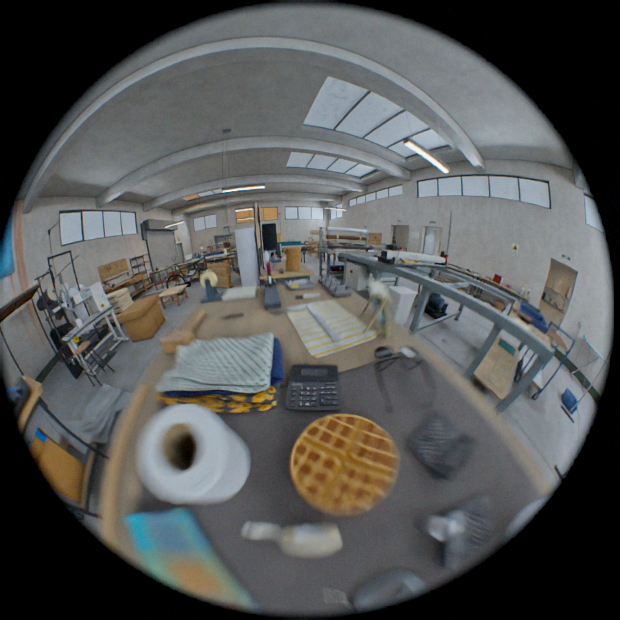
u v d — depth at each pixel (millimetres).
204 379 307
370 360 404
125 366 1151
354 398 299
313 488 121
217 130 1729
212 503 86
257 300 820
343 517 84
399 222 5333
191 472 85
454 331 1802
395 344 456
